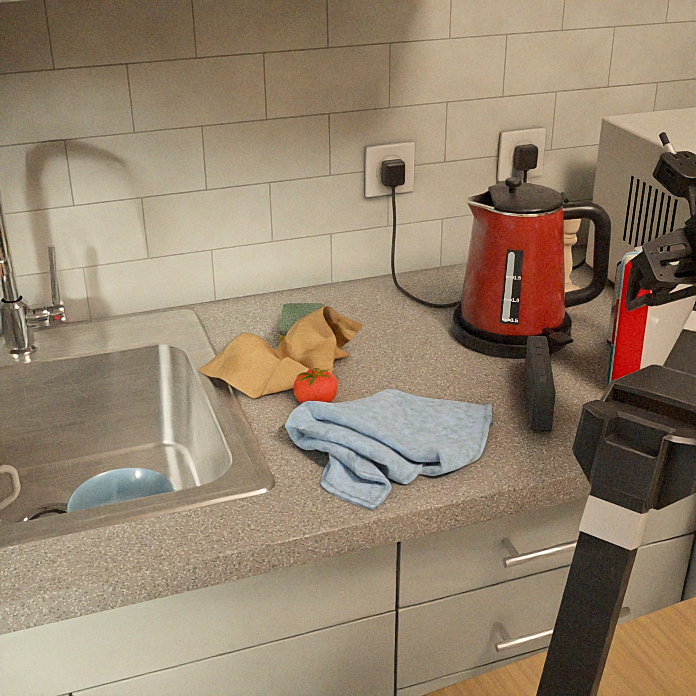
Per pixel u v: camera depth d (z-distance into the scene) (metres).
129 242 1.487
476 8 1.503
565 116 1.643
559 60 1.592
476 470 1.165
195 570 1.030
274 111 1.470
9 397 1.408
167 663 1.130
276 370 1.301
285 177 1.525
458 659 1.300
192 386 1.405
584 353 1.419
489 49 1.542
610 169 1.555
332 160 1.538
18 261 1.443
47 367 1.409
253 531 1.067
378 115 1.530
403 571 1.190
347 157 1.544
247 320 1.519
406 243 1.652
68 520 1.081
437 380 1.353
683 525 1.331
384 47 1.482
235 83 1.431
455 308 1.500
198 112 1.432
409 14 1.472
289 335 1.403
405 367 1.385
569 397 1.311
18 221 1.416
